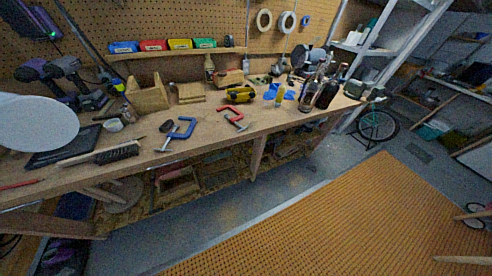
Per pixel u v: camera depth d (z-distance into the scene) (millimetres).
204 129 534
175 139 484
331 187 1302
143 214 888
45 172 349
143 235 922
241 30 744
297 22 838
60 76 426
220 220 1039
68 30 460
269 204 1156
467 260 727
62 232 614
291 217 1085
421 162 1629
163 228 967
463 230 1040
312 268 856
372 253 924
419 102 2010
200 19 630
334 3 836
